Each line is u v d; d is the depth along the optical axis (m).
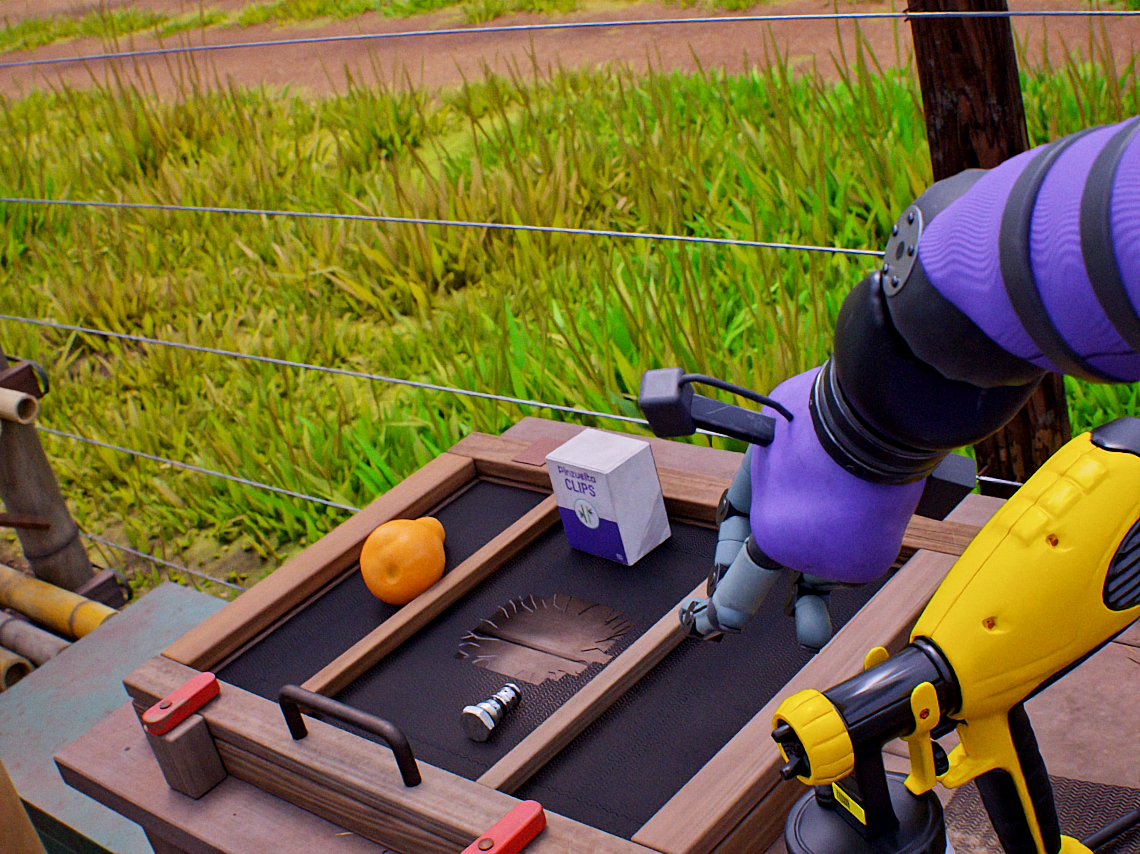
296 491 3.503
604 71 6.414
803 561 0.664
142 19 10.913
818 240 4.274
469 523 1.505
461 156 5.723
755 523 0.673
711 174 4.818
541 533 1.377
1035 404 1.562
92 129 7.583
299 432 3.862
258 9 9.881
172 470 3.704
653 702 1.141
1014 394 0.595
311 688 1.221
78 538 2.634
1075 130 4.407
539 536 1.388
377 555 1.309
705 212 4.503
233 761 1.218
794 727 0.806
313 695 1.119
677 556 1.306
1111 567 0.819
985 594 0.823
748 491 0.730
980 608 0.822
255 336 4.445
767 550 0.671
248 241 5.330
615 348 3.422
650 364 3.583
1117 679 1.086
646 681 1.165
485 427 3.536
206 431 4.005
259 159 6.048
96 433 3.849
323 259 4.718
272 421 3.651
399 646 1.285
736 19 1.524
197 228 5.669
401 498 1.459
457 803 1.052
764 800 1.017
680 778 1.059
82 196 6.661
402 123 6.173
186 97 7.792
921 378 0.589
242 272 4.977
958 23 1.412
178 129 6.956
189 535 3.519
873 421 0.603
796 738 0.814
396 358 4.109
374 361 4.133
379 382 4.060
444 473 1.482
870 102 4.119
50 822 1.900
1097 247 0.418
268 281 4.872
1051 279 0.452
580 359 3.007
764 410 0.701
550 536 1.383
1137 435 0.838
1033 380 0.593
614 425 3.227
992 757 0.864
